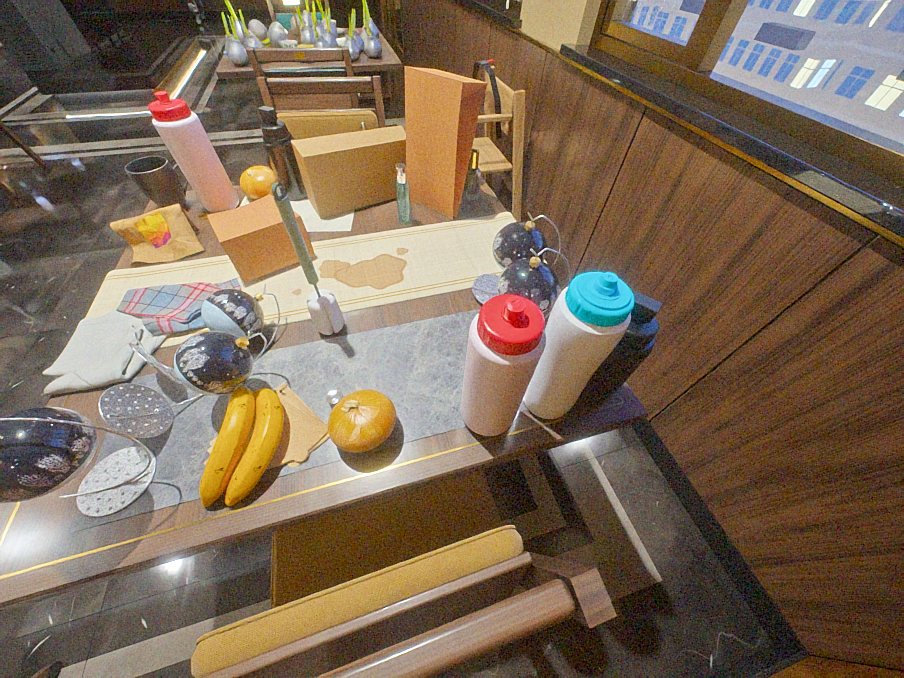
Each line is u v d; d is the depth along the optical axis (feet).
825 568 2.469
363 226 2.655
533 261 1.513
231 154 8.702
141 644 2.884
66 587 1.220
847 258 2.026
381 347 1.910
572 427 1.640
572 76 3.995
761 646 2.975
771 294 2.446
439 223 2.699
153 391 1.609
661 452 3.830
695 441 3.355
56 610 3.009
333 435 1.412
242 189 2.757
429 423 1.630
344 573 1.974
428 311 2.099
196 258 2.362
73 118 9.907
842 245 2.028
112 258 6.025
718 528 3.294
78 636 2.906
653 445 3.932
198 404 1.662
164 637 2.915
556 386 1.408
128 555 1.272
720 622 3.071
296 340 1.931
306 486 1.441
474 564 1.180
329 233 2.585
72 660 2.813
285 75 4.772
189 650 2.868
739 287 2.651
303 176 2.608
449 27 7.485
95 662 2.809
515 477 3.827
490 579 1.156
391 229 2.639
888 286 1.881
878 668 2.278
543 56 4.452
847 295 2.052
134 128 9.569
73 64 9.844
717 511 3.272
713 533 3.363
